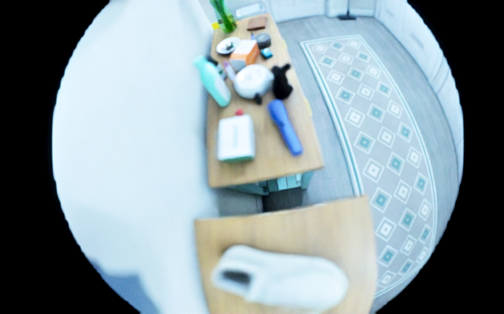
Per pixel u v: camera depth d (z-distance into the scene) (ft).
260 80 1.651
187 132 1.495
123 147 0.771
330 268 0.829
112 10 0.537
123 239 0.596
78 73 0.433
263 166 1.473
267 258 0.927
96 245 0.403
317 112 4.220
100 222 0.496
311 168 1.364
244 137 1.449
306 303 0.691
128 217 0.685
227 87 1.920
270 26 2.216
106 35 0.590
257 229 1.110
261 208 3.492
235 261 0.861
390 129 3.533
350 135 3.774
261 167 1.474
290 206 3.577
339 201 1.043
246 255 0.954
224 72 1.925
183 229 1.106
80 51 0.386
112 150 0.690
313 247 0.974
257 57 1.996
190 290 0.888
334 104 4.163
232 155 1.416
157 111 1.122
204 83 1.444
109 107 0.694
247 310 0.871
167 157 1.151
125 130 0.803
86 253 0.282
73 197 0.372
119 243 0.558
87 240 0.355
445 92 2.679
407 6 2.291
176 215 1.083
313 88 4.509
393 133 3.477
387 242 2.657
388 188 3.098
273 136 1.551
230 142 1.465
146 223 0.796
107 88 0.677
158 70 1.174
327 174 3.622
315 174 3.693
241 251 1.001
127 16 0.742
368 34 4.835
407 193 2.896
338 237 0.956
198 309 0.835
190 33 1.831
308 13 5.722
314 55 4.937
